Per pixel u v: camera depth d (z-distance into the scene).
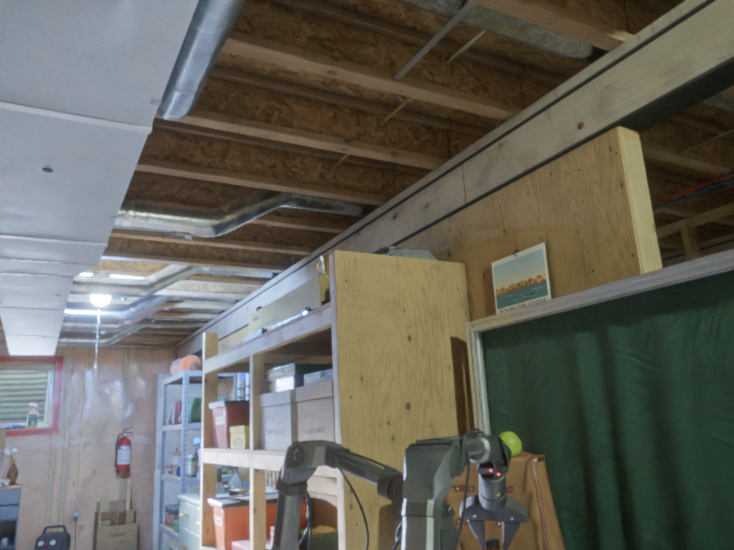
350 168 3.073
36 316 4.345
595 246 1.914
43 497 6.581
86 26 1.319
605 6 1.895
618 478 1.694
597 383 1.780
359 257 2.268
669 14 1.723
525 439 2.018
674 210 3.449
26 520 6.455
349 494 2.025
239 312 5.303
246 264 4.214
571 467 1.843
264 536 2.813
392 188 3.169
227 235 3.709
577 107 2.016
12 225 2.508
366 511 2.039
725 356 1.446
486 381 2.200
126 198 2.960
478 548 1.622
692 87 1.678
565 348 1.893
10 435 6.567
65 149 1.875
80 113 1.675
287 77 2.374
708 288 1.495
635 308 1.680
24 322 4.535
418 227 2.831
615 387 1.712
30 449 6.630
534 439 1.969
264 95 2.366
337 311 2.169
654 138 2.706
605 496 1.719
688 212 3.502
